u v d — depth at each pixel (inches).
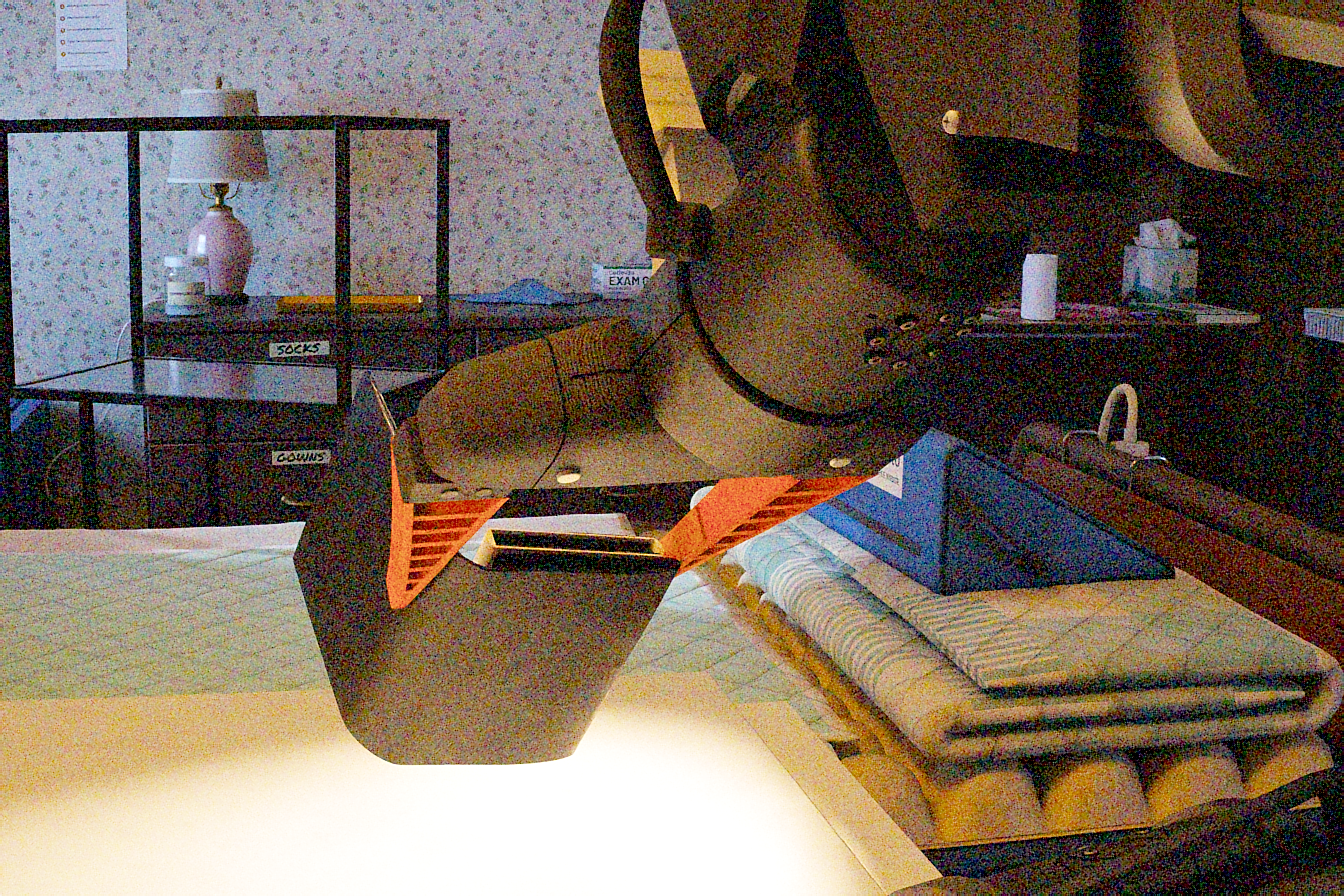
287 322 114.56
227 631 59.70
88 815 28.03
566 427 15.14
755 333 13.83
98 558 69.70
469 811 28.95
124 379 89.15
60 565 68.43
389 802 29.23
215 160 119.76
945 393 140.00
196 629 60.03
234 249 122.59
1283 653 50.81
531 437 15.17
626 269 132.22
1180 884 11.56
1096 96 10.33
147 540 72.27
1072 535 57.27
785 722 34.25
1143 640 51.47
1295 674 50.95
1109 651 50.34
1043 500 56.72
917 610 55.27
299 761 31.03
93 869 25.90
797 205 12.86
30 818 27.76
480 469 15.43
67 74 125.06
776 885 26.27
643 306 15.22
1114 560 57.95
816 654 62.43
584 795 29.84
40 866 25.89
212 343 113.86
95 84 125.71
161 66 126.63
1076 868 11.68
